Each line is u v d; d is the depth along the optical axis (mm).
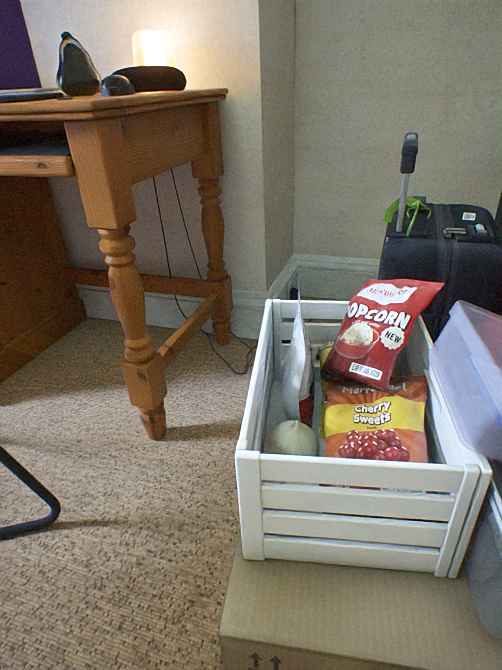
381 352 533
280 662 427
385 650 397
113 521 885
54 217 1454
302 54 1357
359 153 1446
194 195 1309
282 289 1508
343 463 387
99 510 909
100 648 686
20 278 1353
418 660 390
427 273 668
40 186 1382
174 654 674
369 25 1268
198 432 1098
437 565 443
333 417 539
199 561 803
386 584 448
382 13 1245
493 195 1383
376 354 535
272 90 1196
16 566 810
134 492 945
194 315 1218
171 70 903
